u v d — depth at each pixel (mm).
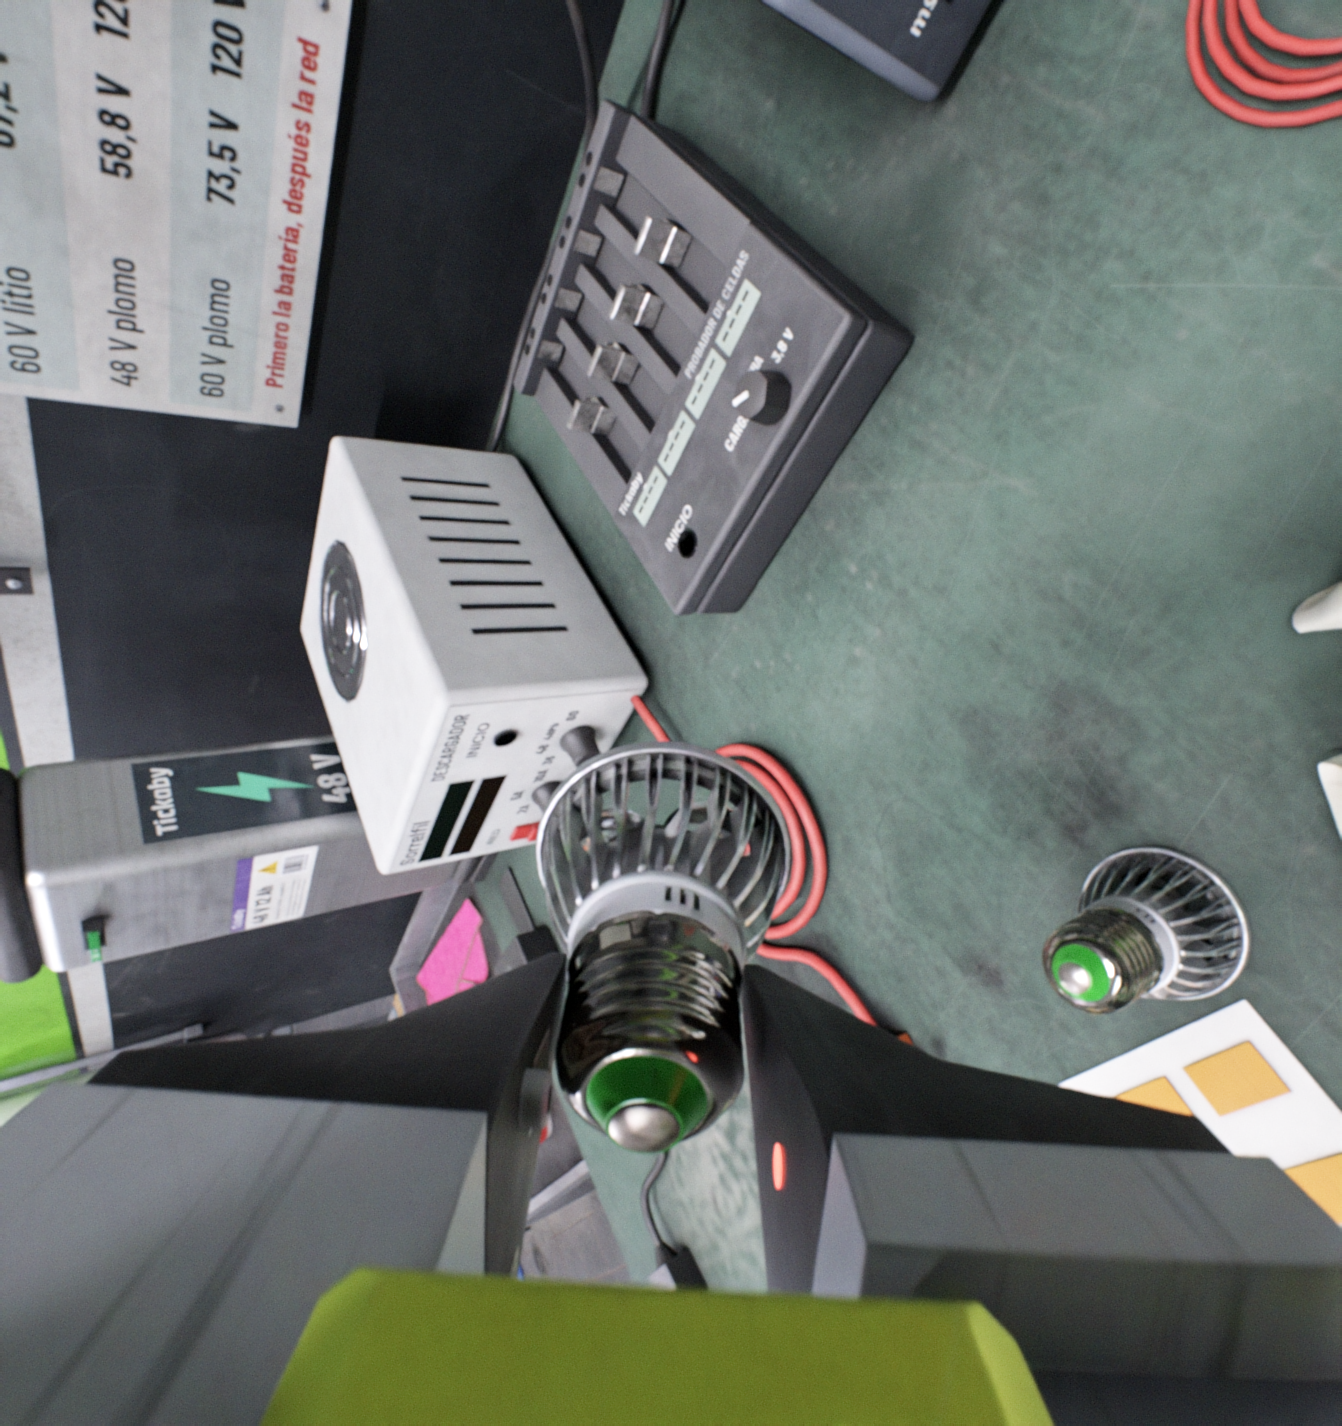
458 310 538
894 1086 77
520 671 410
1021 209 267
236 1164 58
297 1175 57
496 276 532
